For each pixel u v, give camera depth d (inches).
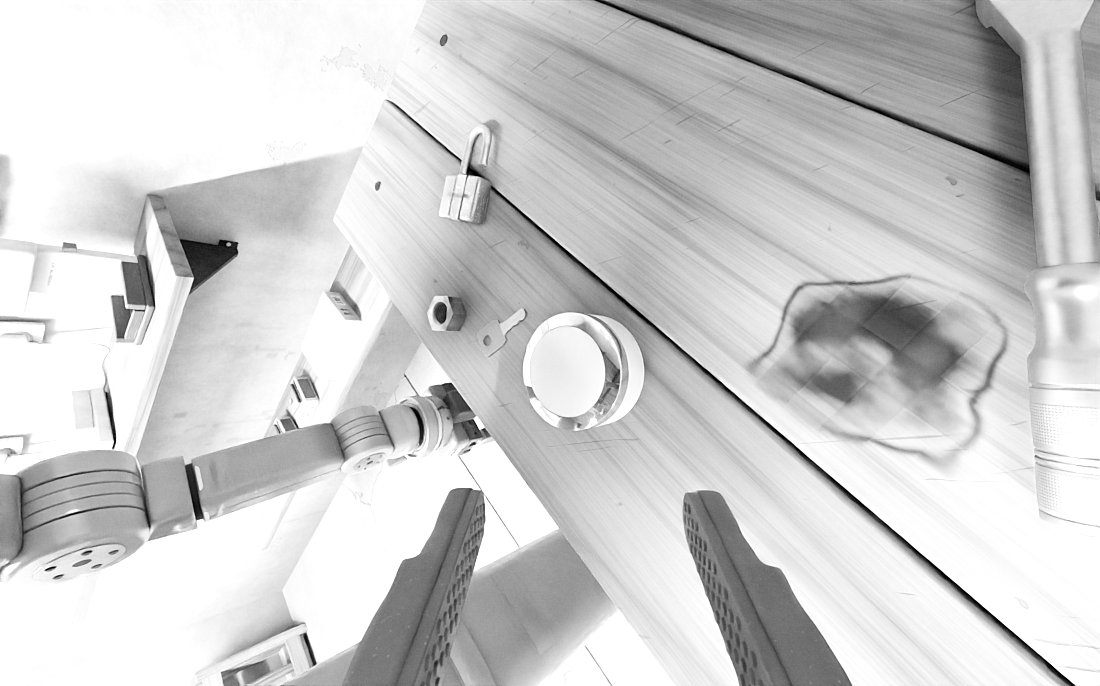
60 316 39.23
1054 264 6.94
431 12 18.05
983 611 7.91
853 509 8.94
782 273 9.92
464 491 5.75
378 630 3.76
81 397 39.95
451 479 64.74
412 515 69.48
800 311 9.67
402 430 18.79
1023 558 7.51
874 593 8.66
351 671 3.43
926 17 8.67
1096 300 6.59
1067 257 6.83
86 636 66.54
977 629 7.79
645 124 12.12
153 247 35.03
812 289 9.56
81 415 38.74
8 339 36.79
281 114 39.73
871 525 8.75
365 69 41.56
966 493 7.97
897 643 8.41
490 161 15.57
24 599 55.65
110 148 34.30
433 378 68.34
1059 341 6.81
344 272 52.03
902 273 8.67
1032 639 7.40
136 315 33.46
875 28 9.15
